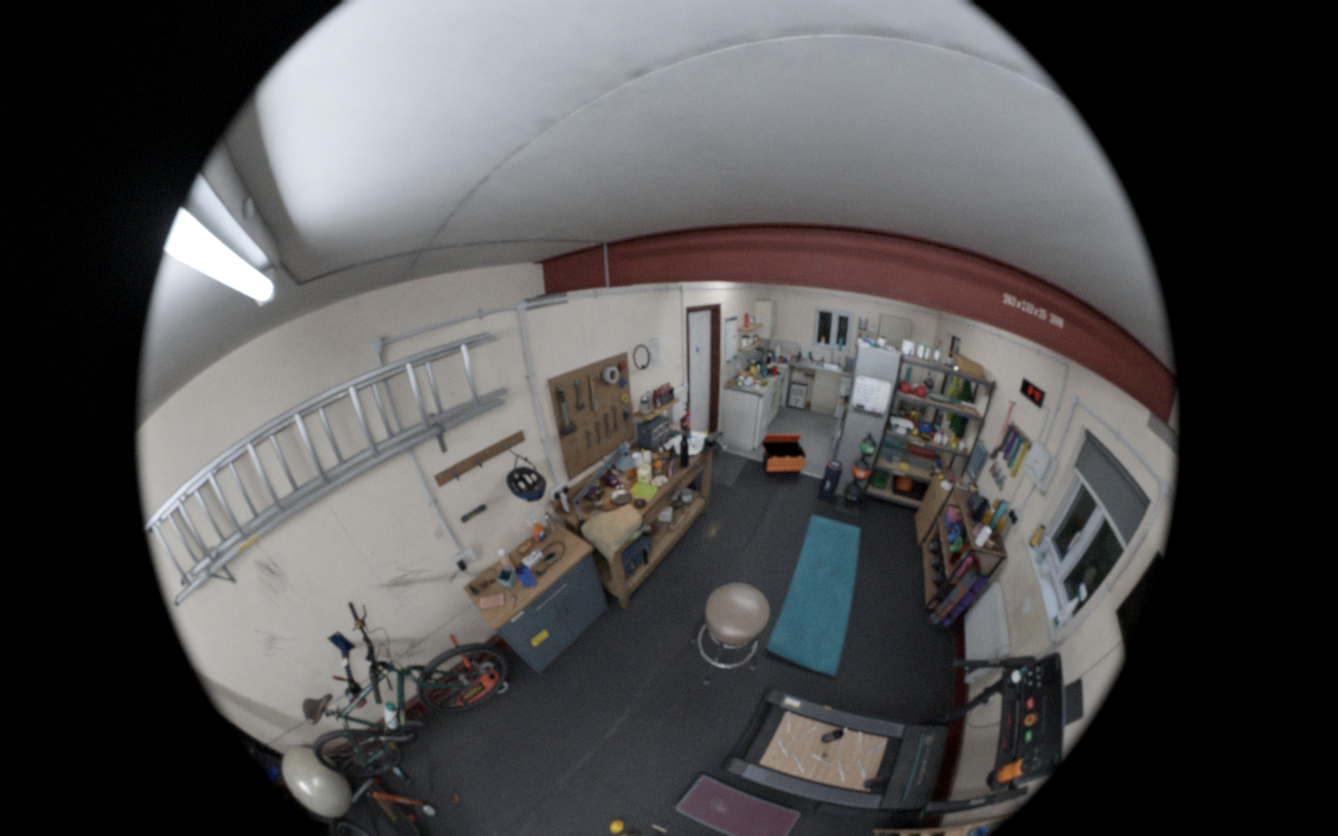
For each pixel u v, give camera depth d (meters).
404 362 0.917
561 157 0.303
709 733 1.208
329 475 0.715
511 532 1.735
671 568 2.527
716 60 0.118
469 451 1.408
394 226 0.336
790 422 5.024
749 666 1.624
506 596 1.375
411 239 0.449
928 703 0.877
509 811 0.574
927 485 2.726
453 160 0.219
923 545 2.121
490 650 1.181
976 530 1.306
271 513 0.444
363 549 0.908
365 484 0.924
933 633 1.365
